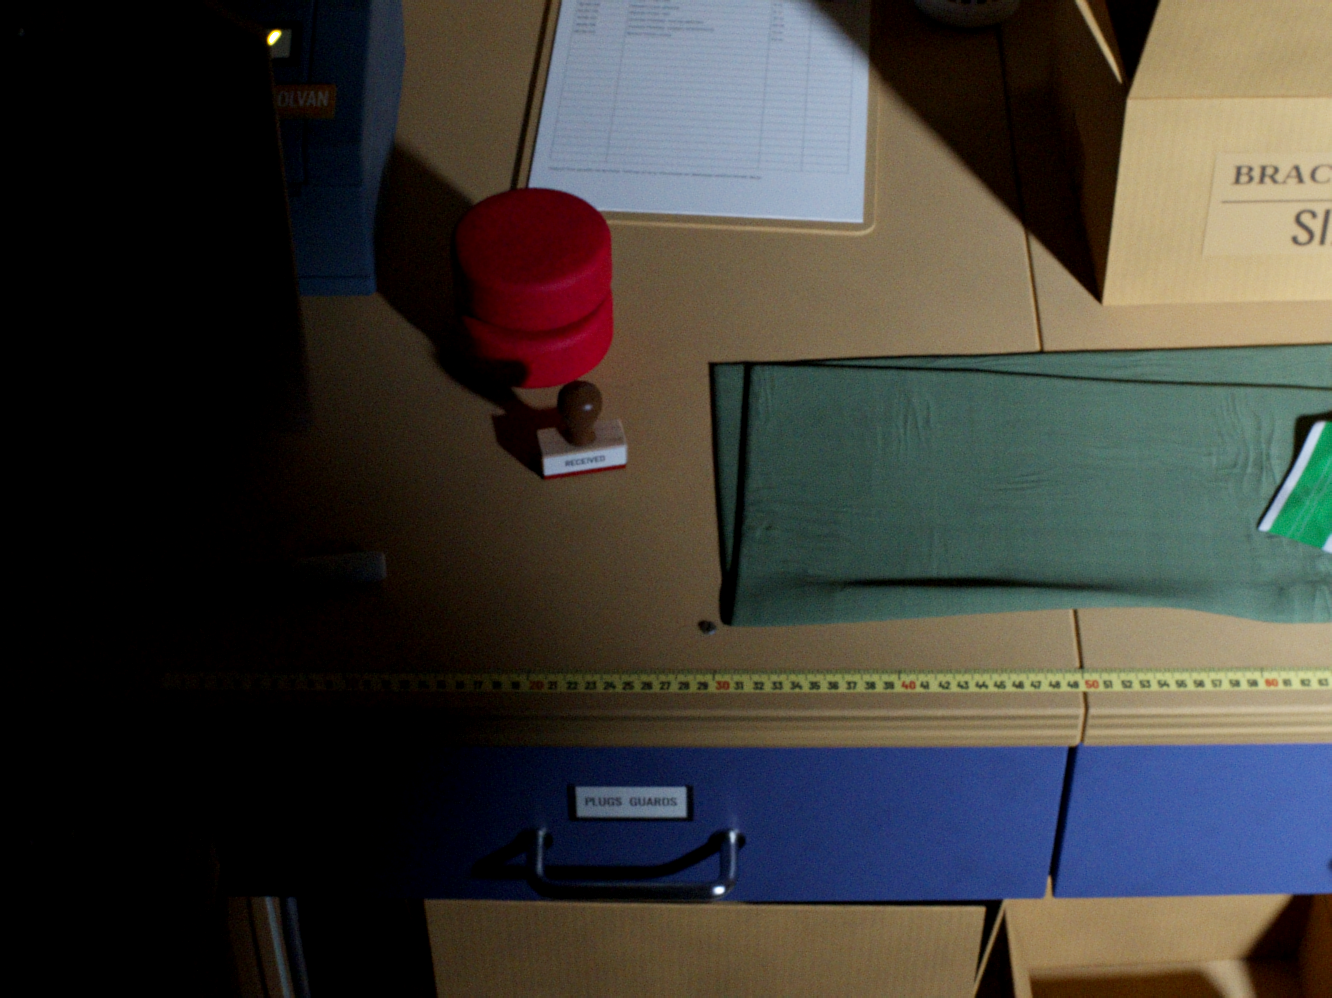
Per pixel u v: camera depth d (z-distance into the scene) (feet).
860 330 5.773
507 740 5.122
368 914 7.700
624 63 6.379
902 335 5.763
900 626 5.210
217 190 5.130
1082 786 5.317
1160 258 5.742
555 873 5.500
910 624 5.213
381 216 5.931
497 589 5.275
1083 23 5.873
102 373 5.422
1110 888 5.538
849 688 5.104
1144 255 5.735
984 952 6.530
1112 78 5.587
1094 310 5.818
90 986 7.127
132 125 5.014
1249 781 5.311
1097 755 5.254
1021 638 5.189
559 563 5.321
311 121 5.564
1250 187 5.620
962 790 5.323
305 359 5.434
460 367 5.697
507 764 5.271
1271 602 5.228
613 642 5.183
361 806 5.360
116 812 6.271
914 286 5.868
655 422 5.585
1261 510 5.405
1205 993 7.479
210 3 4.862
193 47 4.905
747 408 5.596
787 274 5.894
